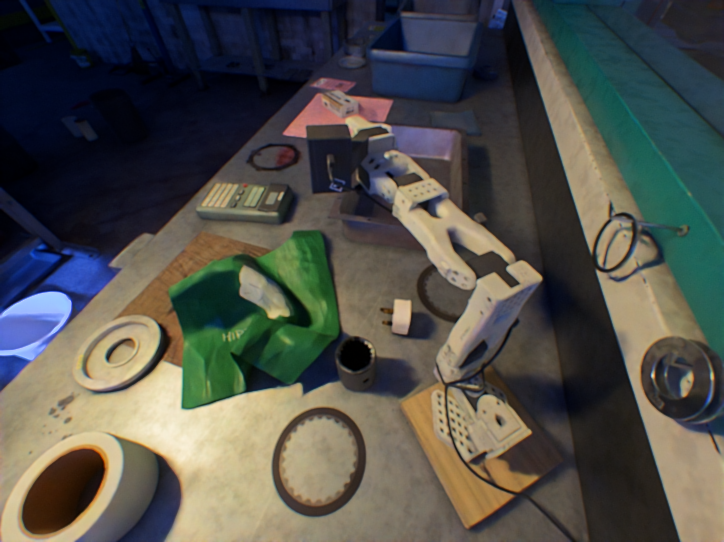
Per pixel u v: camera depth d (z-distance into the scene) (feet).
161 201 7.267
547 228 2.012
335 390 1.479
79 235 6.528
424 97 3.643
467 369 1.161
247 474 1.262
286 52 11.687
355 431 1.358
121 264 2.055
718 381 0.648
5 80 12.480
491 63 4.518
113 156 8.600
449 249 0.903
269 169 2.712
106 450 1.107
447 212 1.015
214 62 11.568
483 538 1.130
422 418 1.342
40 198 7.371
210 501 1.205
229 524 1.160
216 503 1.201
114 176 7.957
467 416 1.182
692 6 10.683
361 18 10.310
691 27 10.413
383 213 2.320
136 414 1.414
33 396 1.470
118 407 1.435
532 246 2.094
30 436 1.358
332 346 1.627
